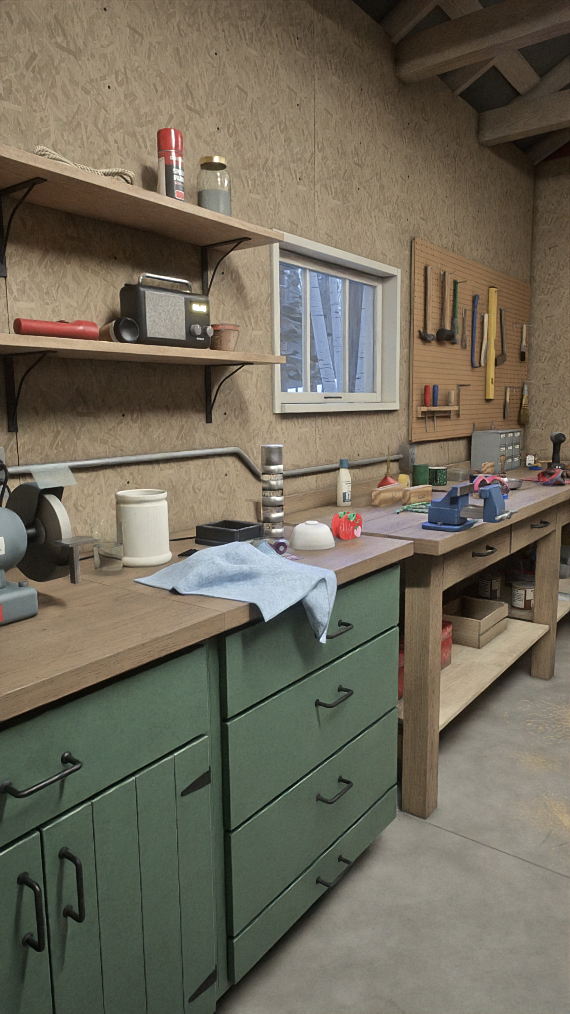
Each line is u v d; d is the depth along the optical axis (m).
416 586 2.023
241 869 1.358
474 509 2.006
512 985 1.507
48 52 1.544
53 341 1.364
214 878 1.324
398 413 3.040
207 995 1.304
